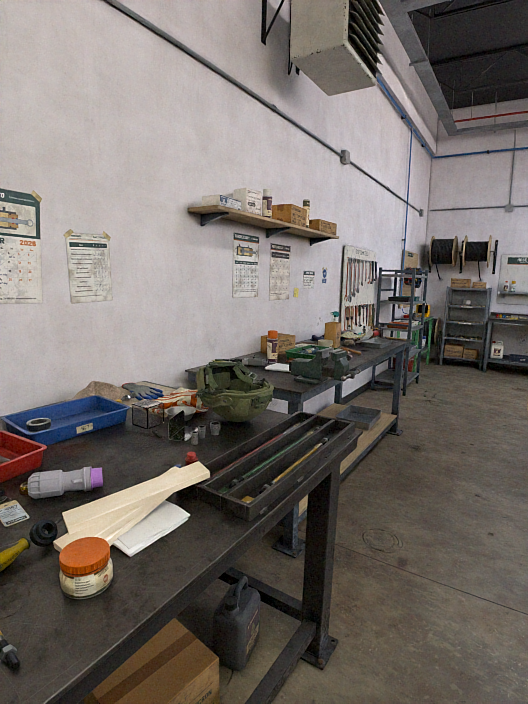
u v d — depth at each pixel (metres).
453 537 2.206
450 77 5.595
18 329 1.511
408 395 5.048
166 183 2.047
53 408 1.407
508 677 1.368
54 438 1.209
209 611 1.674
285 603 1.529
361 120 4.144
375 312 5.225
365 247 4.642
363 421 3.537
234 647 1.382
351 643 1.528
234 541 0.785
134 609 0.608
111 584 0.658
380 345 3.115
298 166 3.152
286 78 2.866
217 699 1.252
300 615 1.495
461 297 7.089
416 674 1.393
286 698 1.305
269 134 2.768
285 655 1.301
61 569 0.625
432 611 1.686
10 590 0.630
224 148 2.391
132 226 1.903
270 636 1.557
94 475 0.940
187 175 2.164
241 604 1.442
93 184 1.704
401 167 5.548
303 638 1.370
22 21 1.367
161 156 1.997
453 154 6.813
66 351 1.691
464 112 6.666
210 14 2.150
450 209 6.993
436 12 4.206
